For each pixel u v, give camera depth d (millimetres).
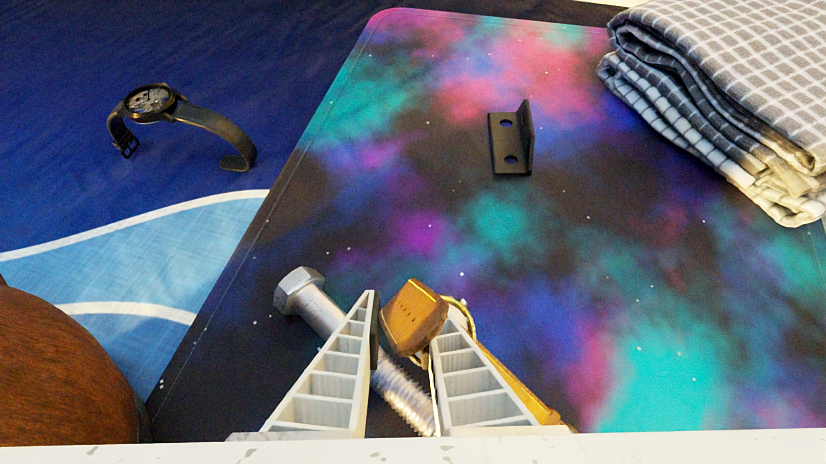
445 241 286
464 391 110
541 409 178
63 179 335
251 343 251
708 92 284
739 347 239
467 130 344
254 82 394
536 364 238
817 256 269
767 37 282
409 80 383
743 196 297
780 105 256
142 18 464
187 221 307
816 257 269
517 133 335
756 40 282
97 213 314
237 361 246
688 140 304
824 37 285
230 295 270
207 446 65
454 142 337
